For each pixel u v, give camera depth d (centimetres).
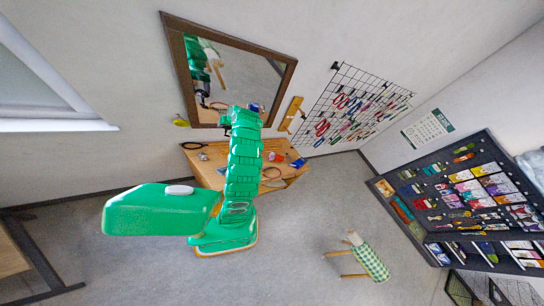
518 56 160.2
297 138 166.9
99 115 70.2
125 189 123.7
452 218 278.1
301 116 130.0
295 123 137.1
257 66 74.0
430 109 226.5
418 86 169.7
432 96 218.2
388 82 129.2
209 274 131.5
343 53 88.5
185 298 118.6
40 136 64.8
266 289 147.7
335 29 73.7
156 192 33.7
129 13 44.8
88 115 68.4
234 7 52.6
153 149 97.2
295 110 117.2
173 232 34.4
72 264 99.8
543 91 160.7
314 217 210.9
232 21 55.8
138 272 112.3
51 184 90.1
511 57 163.1
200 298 122.7
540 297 244.0
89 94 58.5
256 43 65.5
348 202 258.4
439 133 232.9
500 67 170.5
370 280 213.9
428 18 90.0
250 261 150.8
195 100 76.2
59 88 56.5
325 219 219.0
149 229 32.2
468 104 199.5
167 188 34.7
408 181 297.3
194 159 101.2
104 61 51.9
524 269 214.1
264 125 118.2
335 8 65.4
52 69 51.5
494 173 213.1
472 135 205.5
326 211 226.1
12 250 83.2
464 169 232.4
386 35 89.0
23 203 94.8
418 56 119.7
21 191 86.2
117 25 46.0
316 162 260.0
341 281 191.0
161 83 64.9
